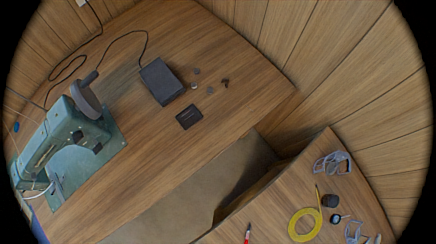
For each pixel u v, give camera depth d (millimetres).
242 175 1361
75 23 639
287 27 516
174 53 706
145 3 802
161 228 1251
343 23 337
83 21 669
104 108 649
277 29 560
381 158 465
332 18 355
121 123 633
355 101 465
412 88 250
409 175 351
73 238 505
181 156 605
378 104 384
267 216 552
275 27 560
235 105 649
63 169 583
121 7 777
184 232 1246
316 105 655
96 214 543
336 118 593
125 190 572
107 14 750
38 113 648
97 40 744
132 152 607
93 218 538
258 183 1135
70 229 515
